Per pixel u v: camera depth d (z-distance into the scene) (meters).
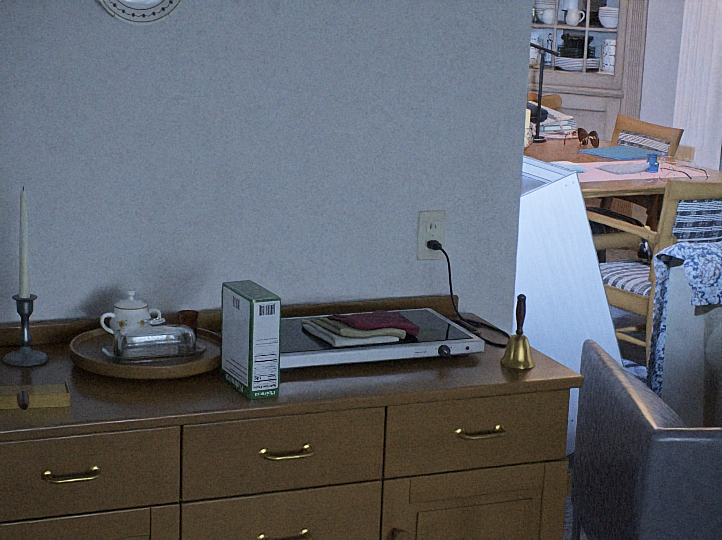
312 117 3.293
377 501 2.969
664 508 3.144
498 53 3.425
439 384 2.982
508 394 3.028
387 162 3.383
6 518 2.694
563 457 3.110
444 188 3.451
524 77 3.463
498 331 3.373
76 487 2.730
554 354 4.791
